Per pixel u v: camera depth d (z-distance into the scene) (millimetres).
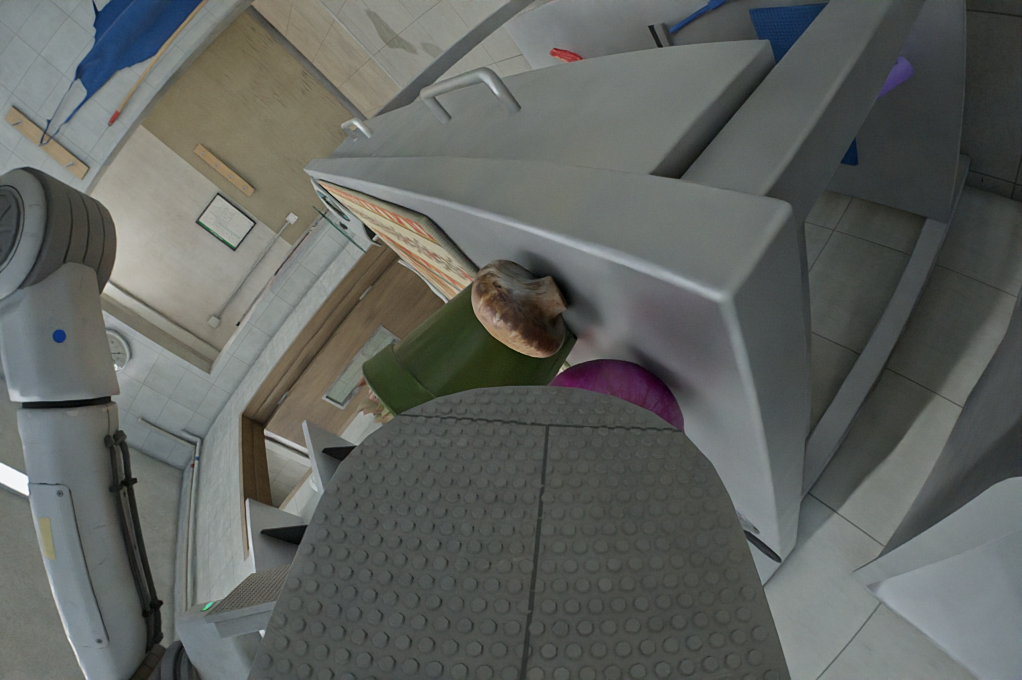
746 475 212
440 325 231
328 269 2438
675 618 63
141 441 2221
